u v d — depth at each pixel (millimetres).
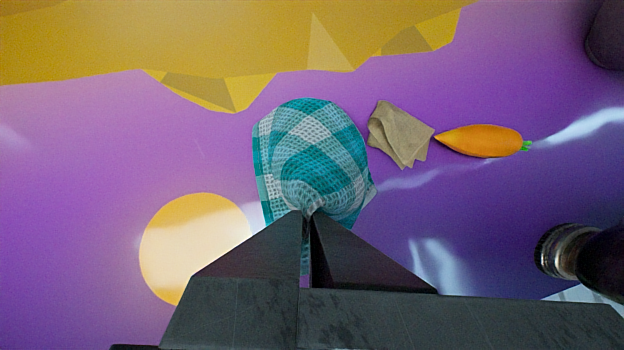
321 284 54
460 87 296
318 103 220
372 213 259
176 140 259
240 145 263
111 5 282
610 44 275
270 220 247
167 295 231
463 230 263
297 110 216
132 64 271
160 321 226
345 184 160
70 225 236
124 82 266
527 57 311
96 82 264
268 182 254
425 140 258
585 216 277
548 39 319
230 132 265
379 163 270
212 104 269
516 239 266
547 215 273
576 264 224
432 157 276
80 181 244
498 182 277
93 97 261
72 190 242
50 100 257
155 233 240
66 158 247
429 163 275
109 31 276
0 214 233
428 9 314
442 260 256
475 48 308
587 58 318
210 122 265
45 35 270
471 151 249
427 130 259
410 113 285
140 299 228
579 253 227
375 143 257
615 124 302
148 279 232
